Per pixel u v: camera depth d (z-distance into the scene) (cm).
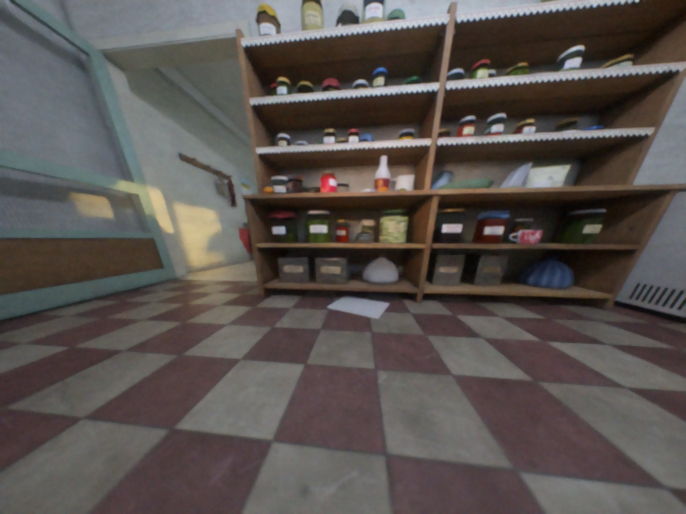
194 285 135.1
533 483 26.3
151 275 134.3
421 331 68.9
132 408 37.7
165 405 38.4
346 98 84.4
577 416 36.2
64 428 33.8
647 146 78.4
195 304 96.7
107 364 50.8
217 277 161.9
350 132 90.5
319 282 108.1
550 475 27.2
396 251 128.1
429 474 27.3
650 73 71.4
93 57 102.5
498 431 33.3
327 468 27.9
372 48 81.6
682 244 74.9
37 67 94.3
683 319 79.1
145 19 99.5
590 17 70.1
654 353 55.9
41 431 33.3
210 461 28.8
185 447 30.7
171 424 34.5
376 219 122.3
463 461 28.9
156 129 149.3
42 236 86.1
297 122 101.9
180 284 138.0
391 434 32.8
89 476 27.0
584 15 69.5
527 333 67.5
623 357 53.9
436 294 113.9
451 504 24.2
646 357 54.0
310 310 88.8
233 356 54.3
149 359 52.9
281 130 109.5
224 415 36.3
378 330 69.6
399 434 32.8
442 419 35.5
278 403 38.9
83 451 30.1
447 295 112.0
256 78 91.8
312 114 95.3
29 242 83.2
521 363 51.3
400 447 30.8
